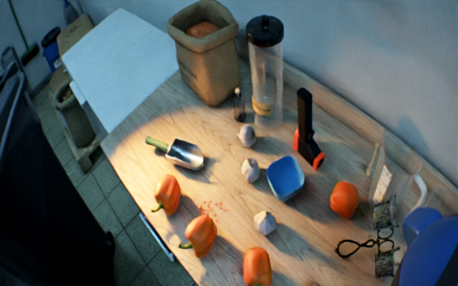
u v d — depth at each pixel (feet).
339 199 2.274
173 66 4.170
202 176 2.898
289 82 3.366
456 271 0.393
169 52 4.400
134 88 4.046
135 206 6.331
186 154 3.066
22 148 2.848
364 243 2.088
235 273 2.298
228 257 2.388
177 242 2.535
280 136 3.021
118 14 5.657
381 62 2.289
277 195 2.497
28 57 9.075
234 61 3.209
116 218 6.215
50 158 3.631
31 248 2.725
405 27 1.892
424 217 0.967
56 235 3.477
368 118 2.661
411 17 1.794
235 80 3.323
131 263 5.552
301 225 2.435
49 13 9.183
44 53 8.985
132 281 5.322
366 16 2.184
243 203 2.659
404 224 1.083
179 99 3.587
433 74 1.839
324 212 2.458
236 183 2.791
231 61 3.172
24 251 2.560
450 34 1.519
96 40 5.198
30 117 3.101
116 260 5.622
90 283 4.264
